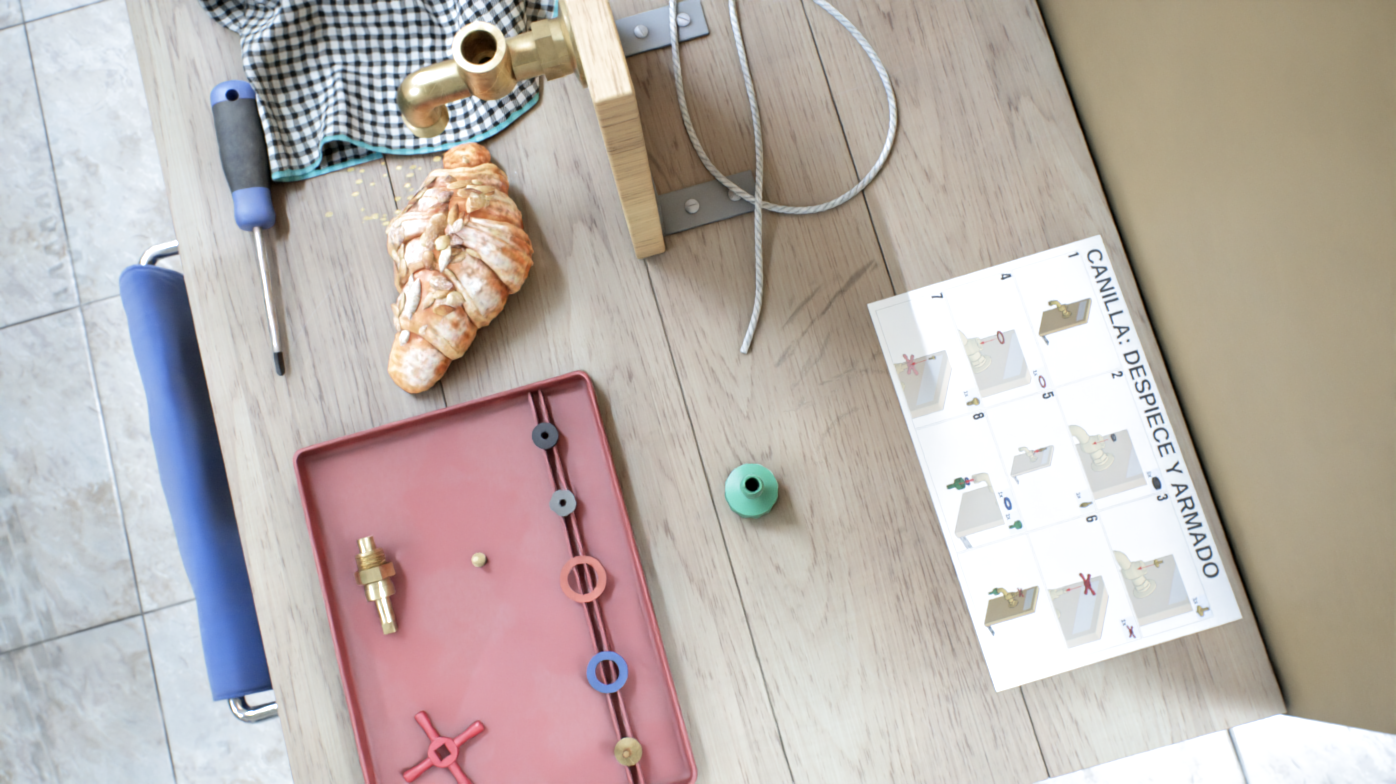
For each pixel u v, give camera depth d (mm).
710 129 882
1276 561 767
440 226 800
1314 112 592
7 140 1824
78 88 1832
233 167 864
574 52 714
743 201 869
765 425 845
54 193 1807
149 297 920
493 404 852
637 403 852
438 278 808
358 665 829
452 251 805
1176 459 828
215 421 865
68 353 1767
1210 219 727
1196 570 816
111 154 1813
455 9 902
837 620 822
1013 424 837
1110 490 827
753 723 814
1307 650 759
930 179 868
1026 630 815
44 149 1819
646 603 813
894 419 842
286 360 869
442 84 730
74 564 1717
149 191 1801
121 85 1830
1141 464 828
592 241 872
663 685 817
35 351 1770
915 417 841
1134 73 773
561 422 849
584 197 878
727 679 819
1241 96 654
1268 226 664
